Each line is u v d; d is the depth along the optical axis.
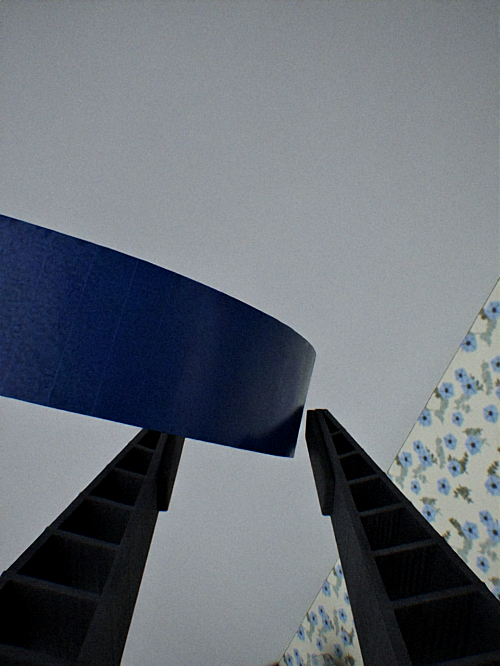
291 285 0.371
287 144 0.309
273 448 0.099
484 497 0.484
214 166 0.297
